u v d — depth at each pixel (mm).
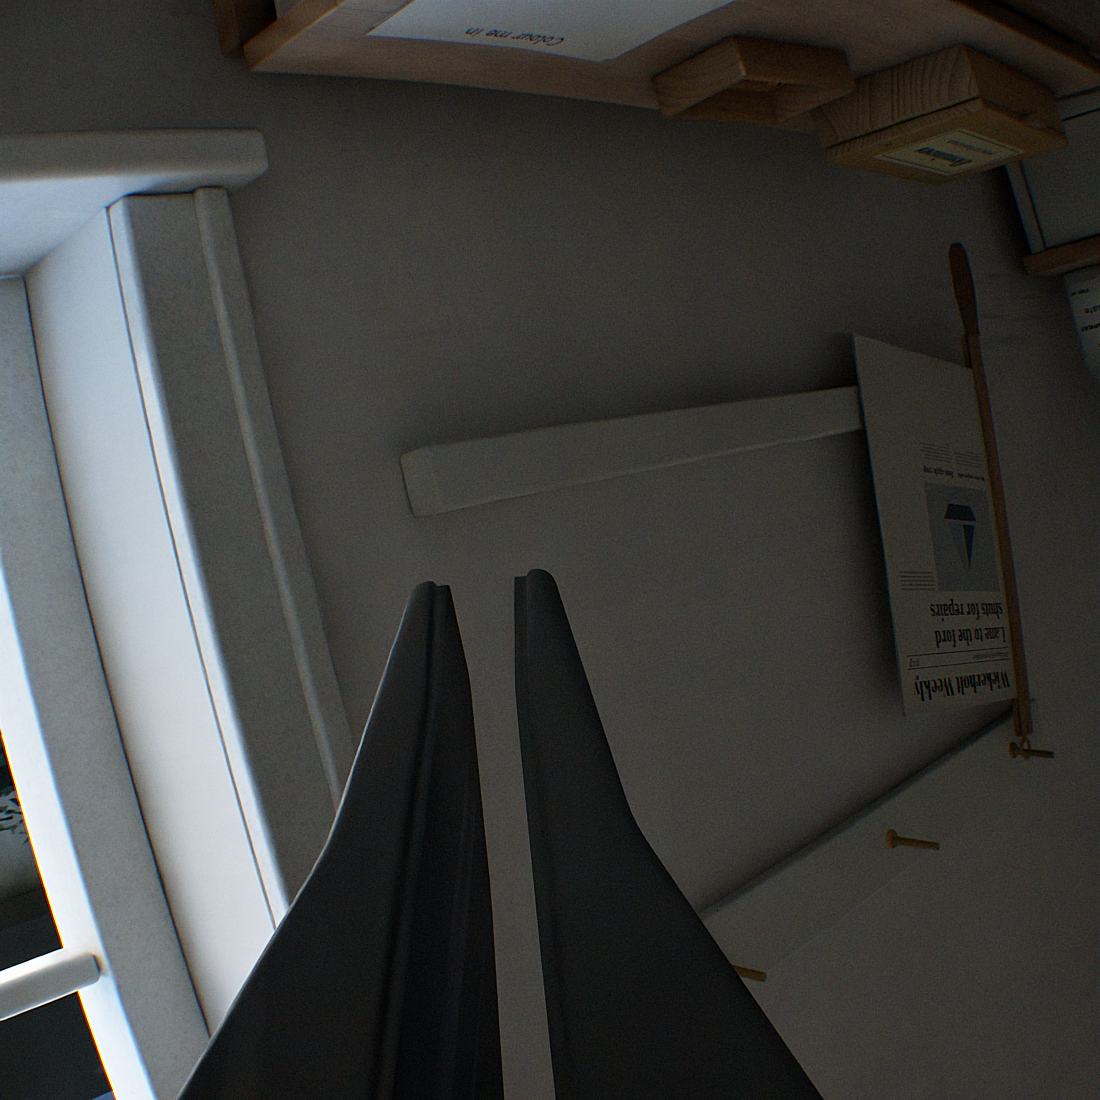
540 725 98
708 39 866
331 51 732
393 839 92
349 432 829
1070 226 1557
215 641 719
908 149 1066
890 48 955
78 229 738
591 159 1039
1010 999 1371
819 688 1165
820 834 1138
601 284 1025
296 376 804
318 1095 77
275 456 751
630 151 1078
